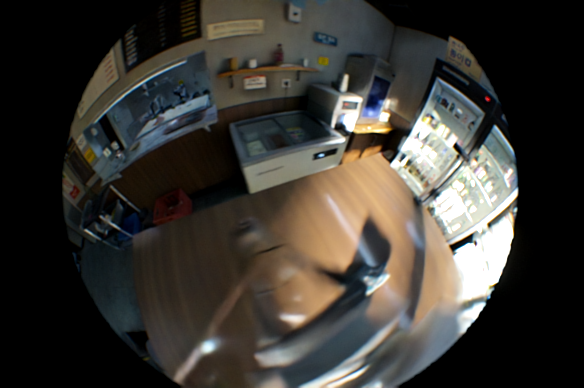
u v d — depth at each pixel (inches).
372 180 25.90
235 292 13.13
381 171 27.93
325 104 40.08
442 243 15.82
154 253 13.77
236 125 41.23
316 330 3.06
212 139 44.75
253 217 20.03
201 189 59.95
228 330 9.44
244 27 17.73
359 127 48.99
